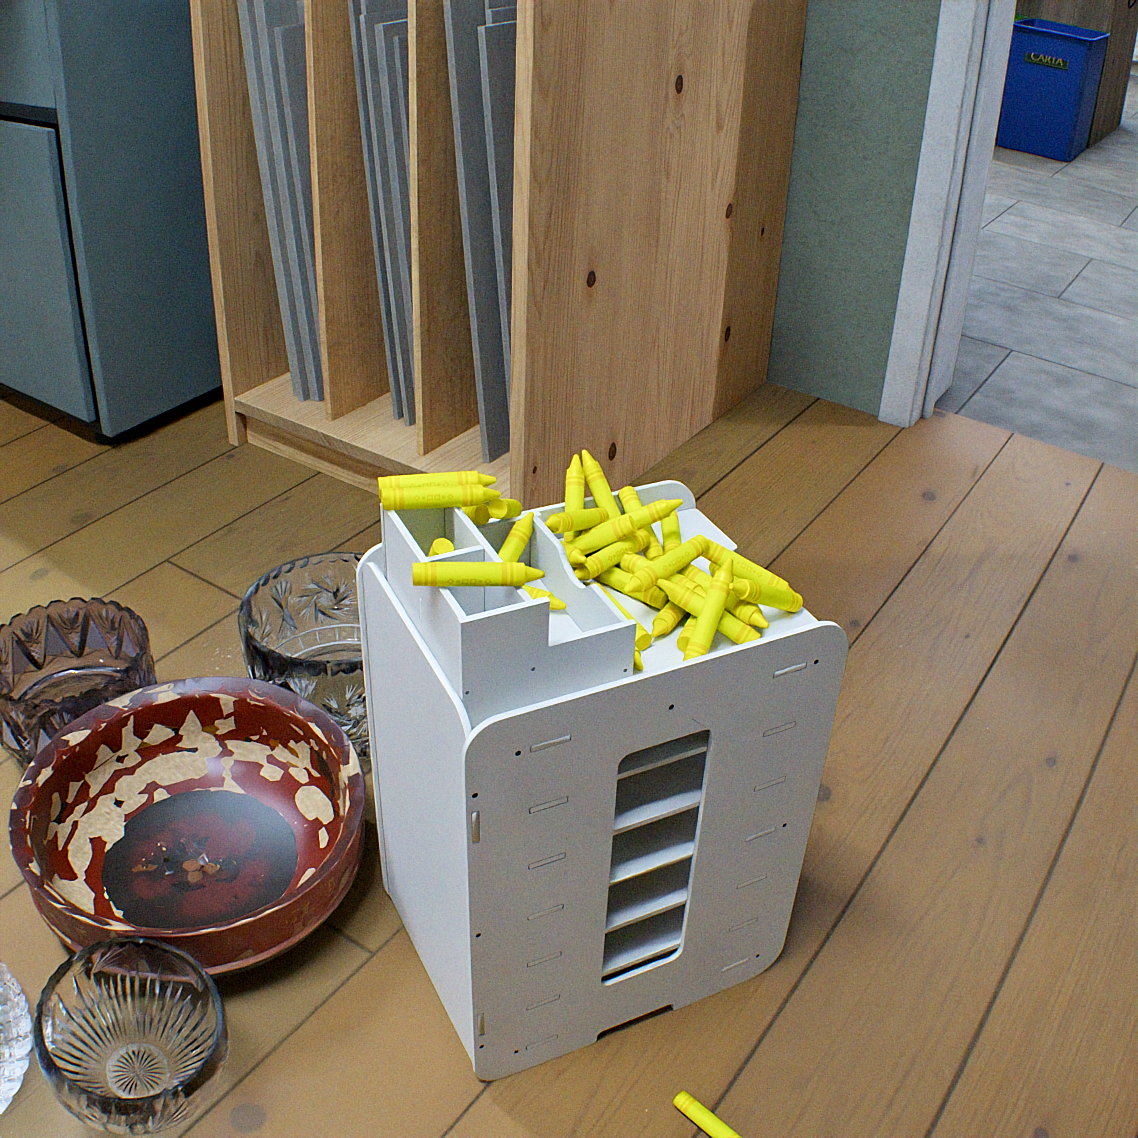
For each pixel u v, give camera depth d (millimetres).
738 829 882
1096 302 2538
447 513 821
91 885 1019
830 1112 896
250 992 971
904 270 1810
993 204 3175
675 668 760
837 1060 938
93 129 1513
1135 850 1143
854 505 1708
